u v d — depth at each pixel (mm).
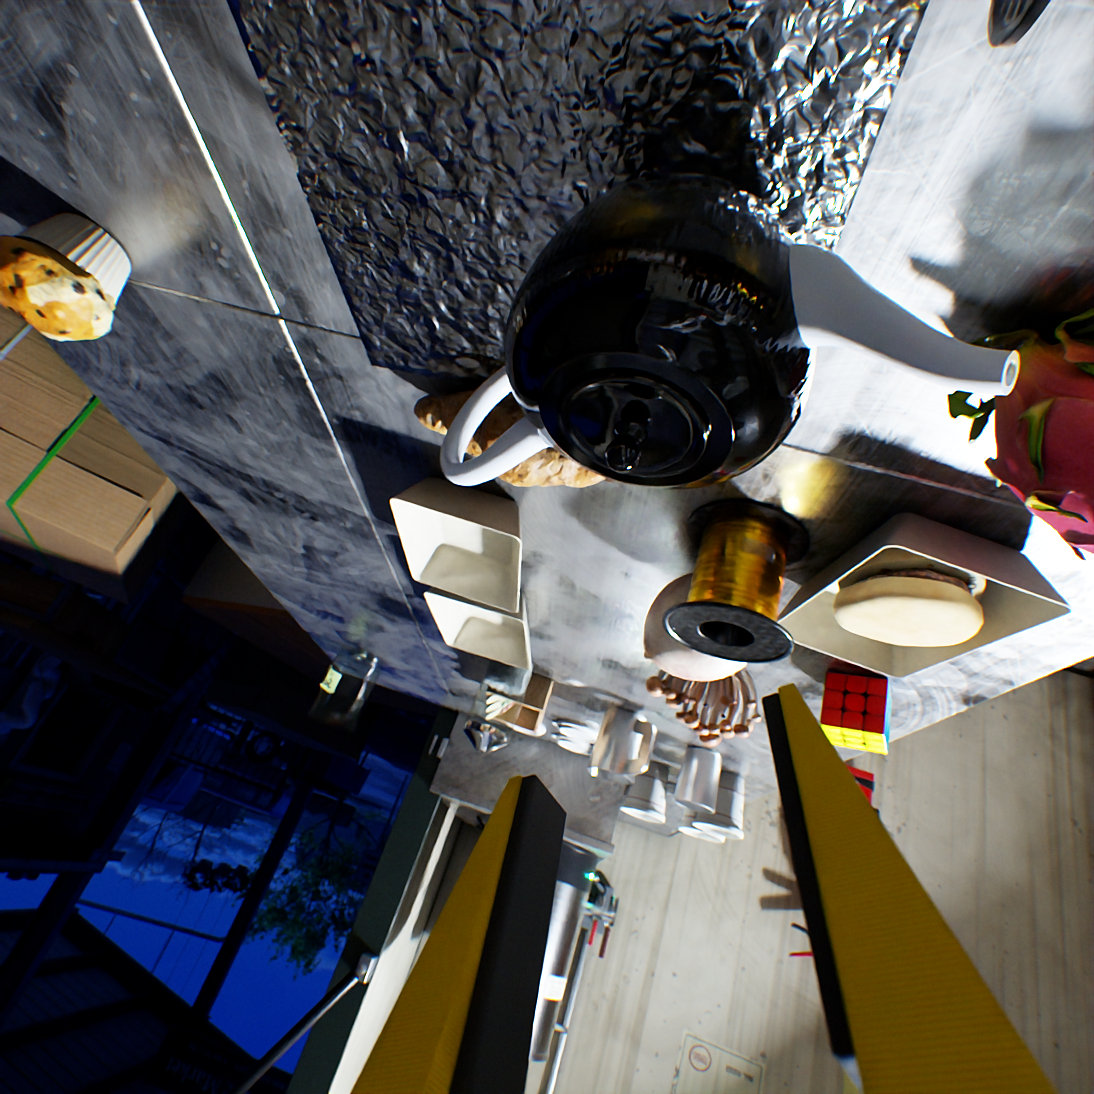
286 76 293
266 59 290
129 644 5455
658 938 1795
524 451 290
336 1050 1136
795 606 482
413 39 263
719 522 471
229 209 374
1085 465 256
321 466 616
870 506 417
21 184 412
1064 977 1759
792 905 1834
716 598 436
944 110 228
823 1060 1670
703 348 215
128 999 9941
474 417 335
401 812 1321
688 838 1916
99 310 414
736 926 1810
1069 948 1790
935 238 265
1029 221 249
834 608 450
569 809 1311
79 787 6971
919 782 1992
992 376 169
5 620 2256
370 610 969
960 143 234
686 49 236
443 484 552
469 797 1317
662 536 529
